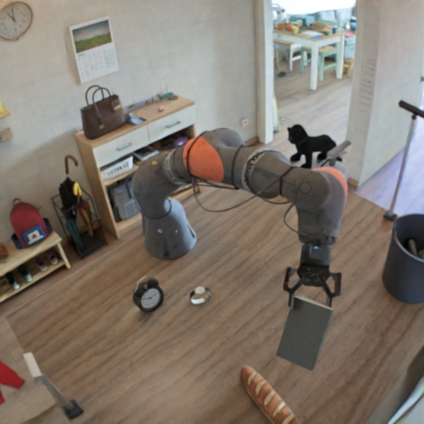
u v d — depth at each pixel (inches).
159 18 100.73
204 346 52.58
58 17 81.38
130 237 116.24
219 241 69.10
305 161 136.63
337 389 45.29
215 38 117.66
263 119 147.86
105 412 45.01
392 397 69.46
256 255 65.73
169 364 50.61
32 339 54.41
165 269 64.71
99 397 46.79
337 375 46.93
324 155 141.20
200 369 49.73
